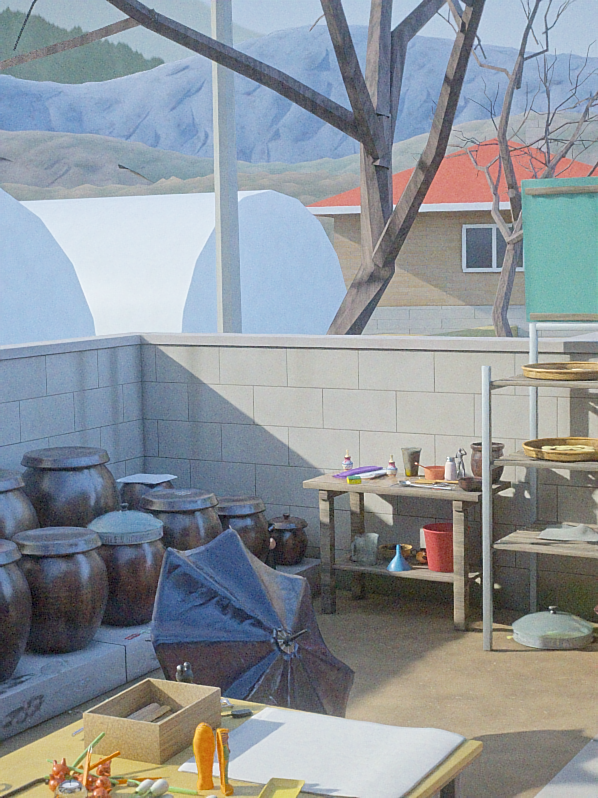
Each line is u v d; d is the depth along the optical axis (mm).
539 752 4471
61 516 5903
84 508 5930
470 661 5449
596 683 5152
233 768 3229
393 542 6475
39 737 4697
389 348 6368
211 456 6940
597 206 5690
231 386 6836
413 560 6254
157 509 5761
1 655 4731
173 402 7022
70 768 3171
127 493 6508
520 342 6044
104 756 3342
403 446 6397
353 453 6532
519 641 5691
